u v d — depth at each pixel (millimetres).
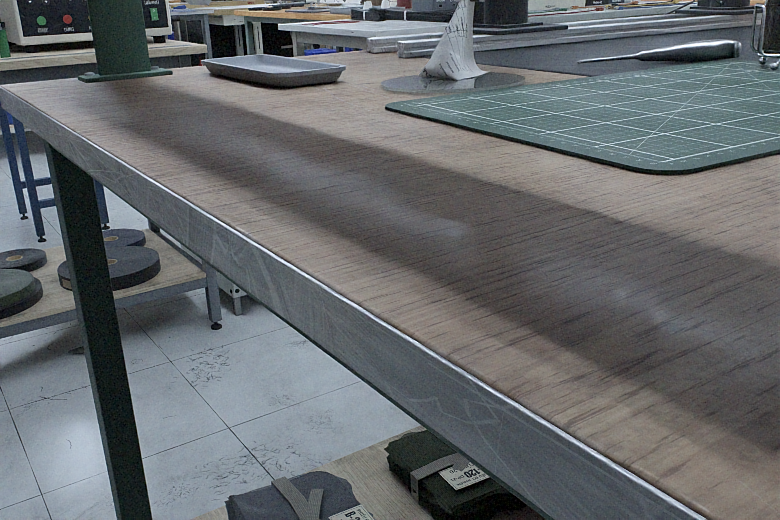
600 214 342
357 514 1029
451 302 256
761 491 160
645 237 311
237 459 1624
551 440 186
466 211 353
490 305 253
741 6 1305
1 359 2098
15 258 2281
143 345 2149
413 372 234
